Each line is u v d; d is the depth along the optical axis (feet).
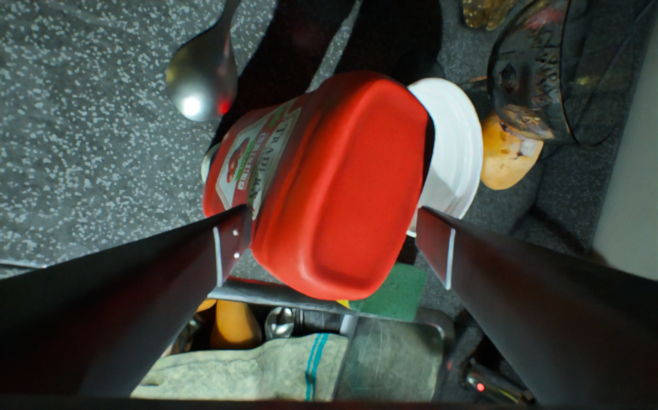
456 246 0.284
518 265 0.198
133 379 0.175
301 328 1.731
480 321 0.239
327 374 1.828
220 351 1.269
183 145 0.737
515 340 0.192
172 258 0.220
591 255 1.435
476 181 0.719
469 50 1.215
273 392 1.657
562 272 0.176
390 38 1.010
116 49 0.648
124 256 0.198
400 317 1.055
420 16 1.063
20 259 0.614
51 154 0.617
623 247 1.356
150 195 0.716
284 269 0.331
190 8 0.707
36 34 0.583
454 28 1.156
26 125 0.593
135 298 0.177
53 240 0.636
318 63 0.890
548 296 0.167
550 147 1.647
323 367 1.825
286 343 1.593
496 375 1.399
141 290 0.182
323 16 0.878
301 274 0.321
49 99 0.605
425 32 1.084
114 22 0.640
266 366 1.447
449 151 0.763
